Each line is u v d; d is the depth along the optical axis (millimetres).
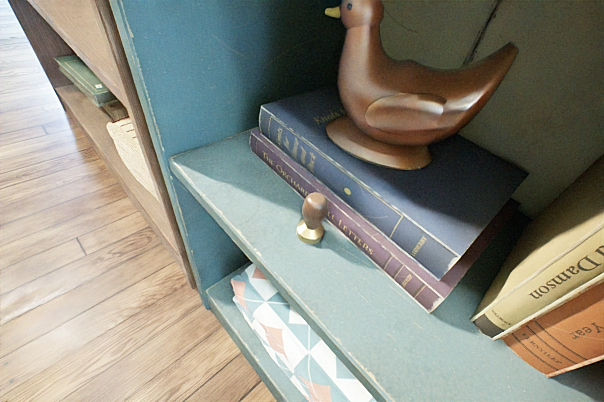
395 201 233
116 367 525
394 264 244
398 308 239
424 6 330
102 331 562
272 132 309
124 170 744
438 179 263
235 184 311
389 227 241
